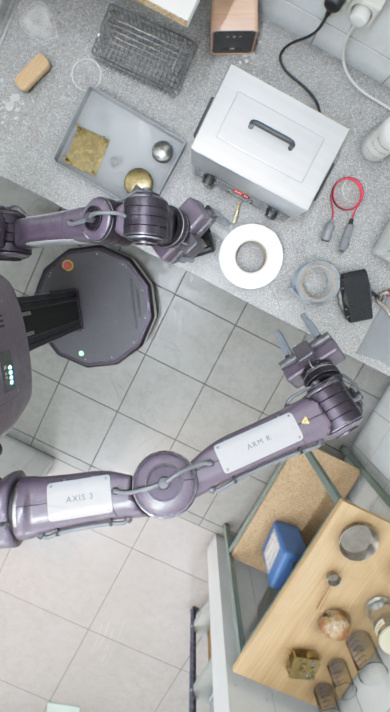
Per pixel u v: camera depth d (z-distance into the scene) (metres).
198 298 1.983
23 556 2.251
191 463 0.601
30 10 0.964
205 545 2.218
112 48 0.967
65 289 1.722
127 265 1.707
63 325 1.520
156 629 2.320
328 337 0.764
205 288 1.974
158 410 2.086
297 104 0.800
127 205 0.609
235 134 0.809
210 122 0.809
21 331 0.710
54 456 2.141
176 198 1.036
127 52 0.978
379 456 1.845
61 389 2.076
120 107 0.996
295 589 1.309
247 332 2.008
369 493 1.788
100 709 2.433
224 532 2.130
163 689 2.396
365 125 0.997
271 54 0.973
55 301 1.465
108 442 2.122
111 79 0.989
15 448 2.050
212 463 0.596
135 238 0.616
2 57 0.984
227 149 0.817
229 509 2.177
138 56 0.979
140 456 2.133
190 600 2.281
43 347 2.039
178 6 0.623
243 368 2.040
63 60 0.983
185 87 0.990
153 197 0.599
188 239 0.706
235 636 1.502
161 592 2.275
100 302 1.736
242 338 2.014
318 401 0.628
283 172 0.820
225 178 0.909
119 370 2.053
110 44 0.967
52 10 0.963
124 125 1.004
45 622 2.326
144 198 0.596
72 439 2.122
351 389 0.698
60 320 1.497
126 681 2.390
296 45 0.968
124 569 2.253
